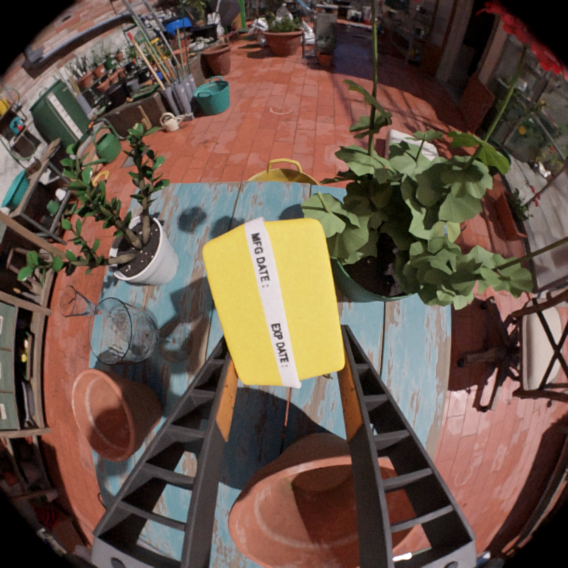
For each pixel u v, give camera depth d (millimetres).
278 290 74
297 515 211
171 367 348
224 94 1444
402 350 342
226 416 71
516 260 85
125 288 390
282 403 329
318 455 160
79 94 980
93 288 1209
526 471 629
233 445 310
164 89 1274
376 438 55
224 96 1464
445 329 347
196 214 426
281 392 334
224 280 75
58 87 607
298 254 73
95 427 227
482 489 702
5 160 554
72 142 1140
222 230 413
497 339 936
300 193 429
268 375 82
